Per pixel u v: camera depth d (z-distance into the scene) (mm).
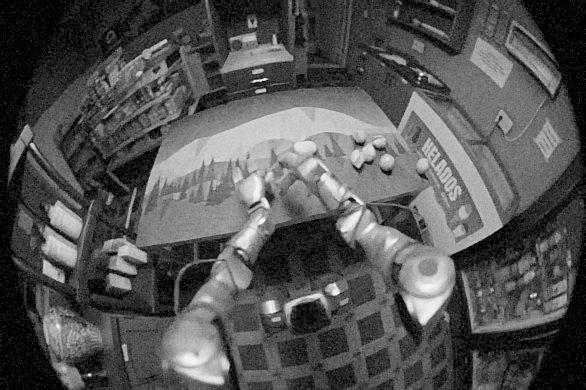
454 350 643
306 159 351
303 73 2488
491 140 687
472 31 386
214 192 618
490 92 535
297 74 2546
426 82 1044
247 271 297
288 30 794
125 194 1535
